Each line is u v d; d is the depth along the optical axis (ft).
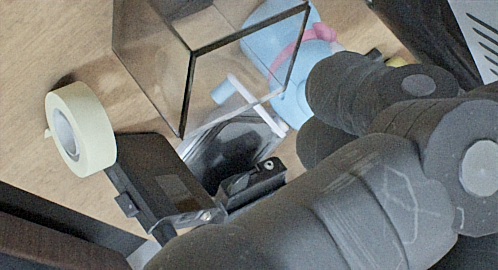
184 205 1.878
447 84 0.469
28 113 1.662
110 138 1.591
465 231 0.323
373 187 0.312
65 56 1.596
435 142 0.317
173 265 0.298
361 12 2.231
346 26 2.241
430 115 0.327
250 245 0.302
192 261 0.295
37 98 1.642
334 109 0.496
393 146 0.320
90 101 1.582
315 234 0.303
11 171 1.782
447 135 0.318
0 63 1.490
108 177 1.885
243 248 0.300
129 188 1.846
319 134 0.549
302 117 1.810
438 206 0.316
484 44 0.796
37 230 2.428
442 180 0.318
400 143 0.321
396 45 2.550
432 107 0.335
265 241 0.301
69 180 1.967
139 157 1.911
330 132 0.547
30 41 1.496
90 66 1.672
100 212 2.194
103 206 2.178
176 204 1.863
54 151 1.830
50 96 1.623
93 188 2.070
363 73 0.488
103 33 1.616
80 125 1.557
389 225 0.310
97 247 2.810
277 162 2.421
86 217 2.773
